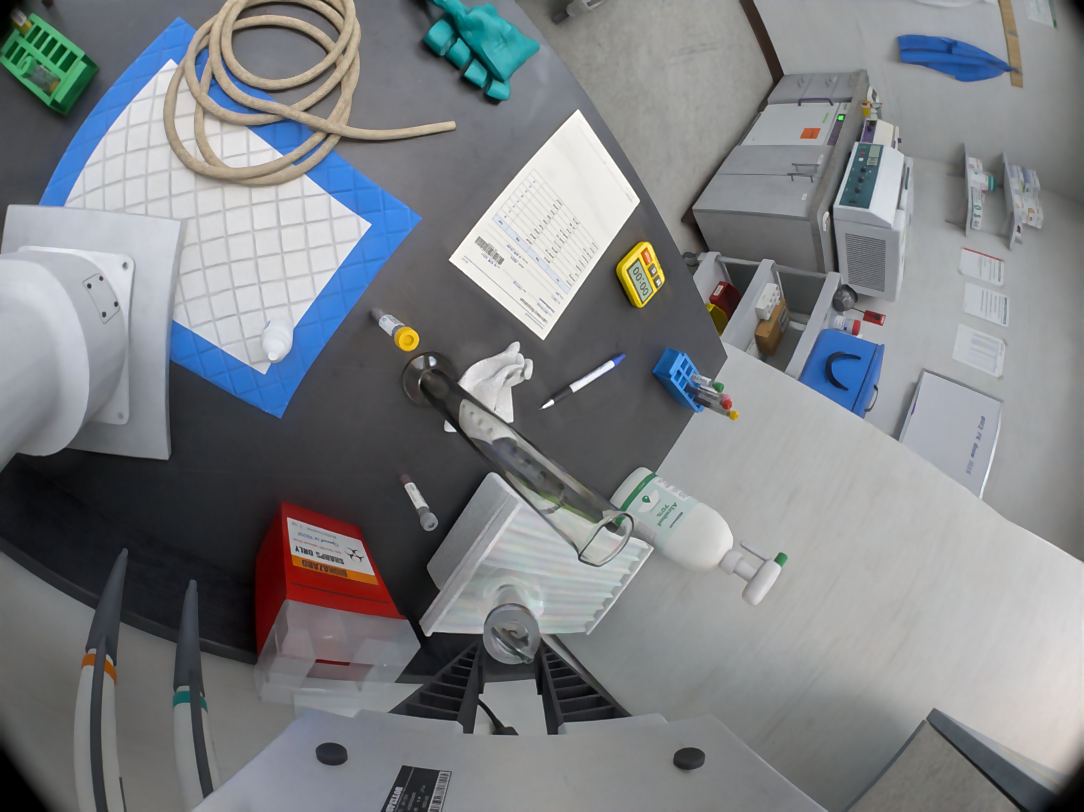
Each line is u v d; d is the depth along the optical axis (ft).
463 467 1.369
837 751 0.963
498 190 1.096
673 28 4.453
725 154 6.119
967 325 3.659
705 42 4.914
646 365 1.789
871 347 3.723
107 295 0.474
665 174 5.411
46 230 0.327
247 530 0.946
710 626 1.752
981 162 3.673
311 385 0.966
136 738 0.259
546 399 1.493
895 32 3.219
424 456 1.259
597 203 1.319
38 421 0.275
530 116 1.056
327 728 0.166
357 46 0.661
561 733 0.234
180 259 0.644
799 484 1.859
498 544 1.109
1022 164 2.824
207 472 0.831
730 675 1.537
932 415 3.657
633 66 4.366
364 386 1.063
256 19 0.486
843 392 3.720
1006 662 0.596
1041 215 2.490
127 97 0.374
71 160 0.329
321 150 0.743
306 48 0.622
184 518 0.805
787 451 1.994
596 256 1.399
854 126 4.298
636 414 1.869
